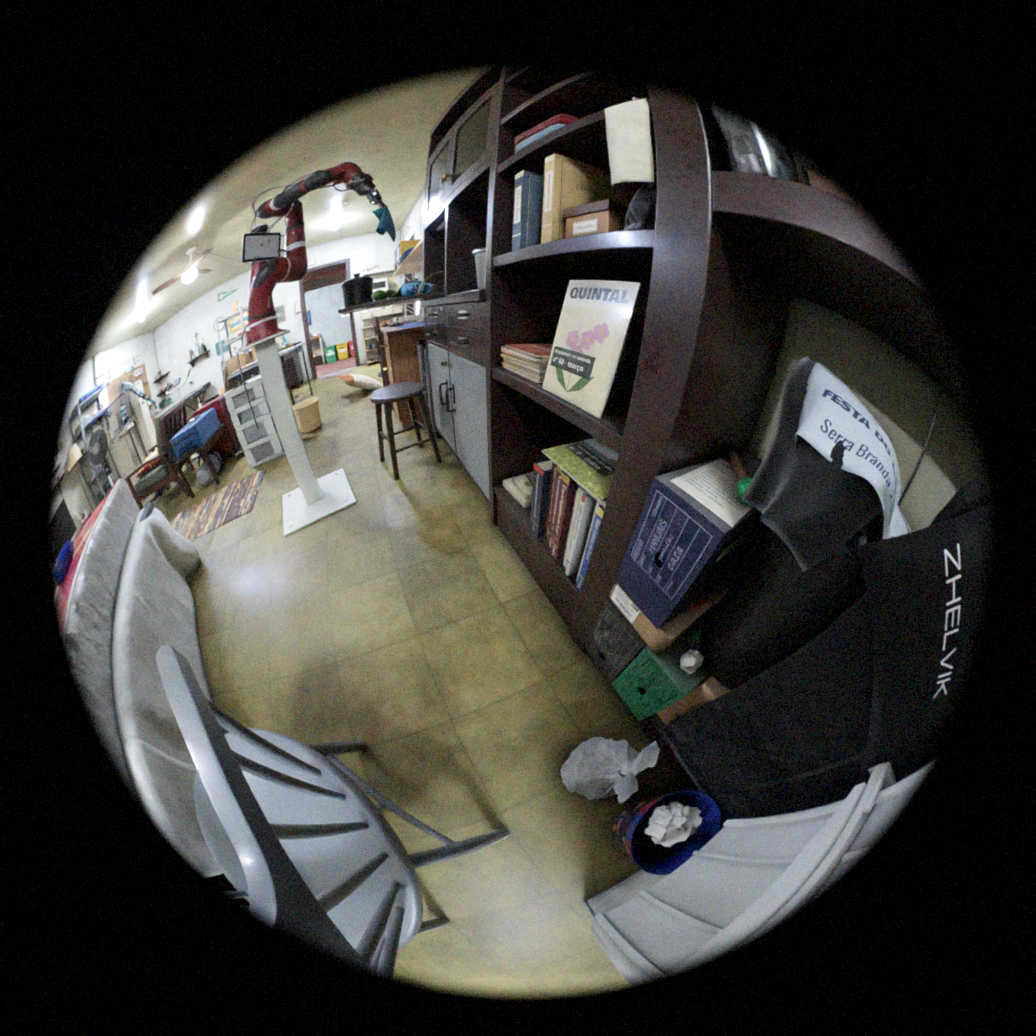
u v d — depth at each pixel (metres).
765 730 0.252
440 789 0.540
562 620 0.948
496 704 0.736
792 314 0.298
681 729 0.440
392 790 0.515
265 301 0.598
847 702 0.138
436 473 1.560
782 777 0.204
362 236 2.568
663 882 0.171
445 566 1.096
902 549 0.088
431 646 0.857
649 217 0.223
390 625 0.897
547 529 0.900
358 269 3.004
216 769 0.057
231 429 1.789
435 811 0.490
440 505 1.359
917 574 0.071
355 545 1.150
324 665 0.756
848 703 0.136
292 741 0.268
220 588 0.887
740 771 0.292
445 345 1.141
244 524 1.212
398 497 1.398
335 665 0.764
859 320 0.151
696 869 0.161
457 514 1.316
